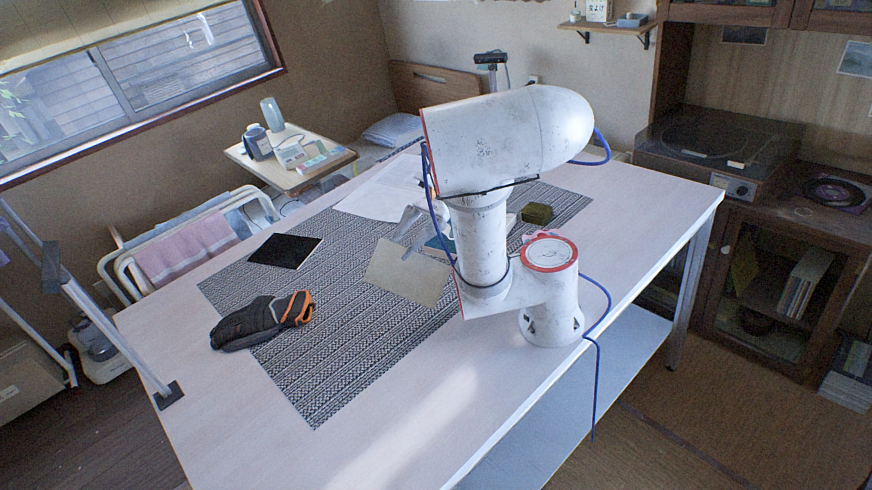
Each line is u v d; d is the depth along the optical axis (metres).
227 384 1.110
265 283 1.391
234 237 1.644
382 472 0.873
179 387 1.114
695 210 1.298
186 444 0.997
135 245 1.522
